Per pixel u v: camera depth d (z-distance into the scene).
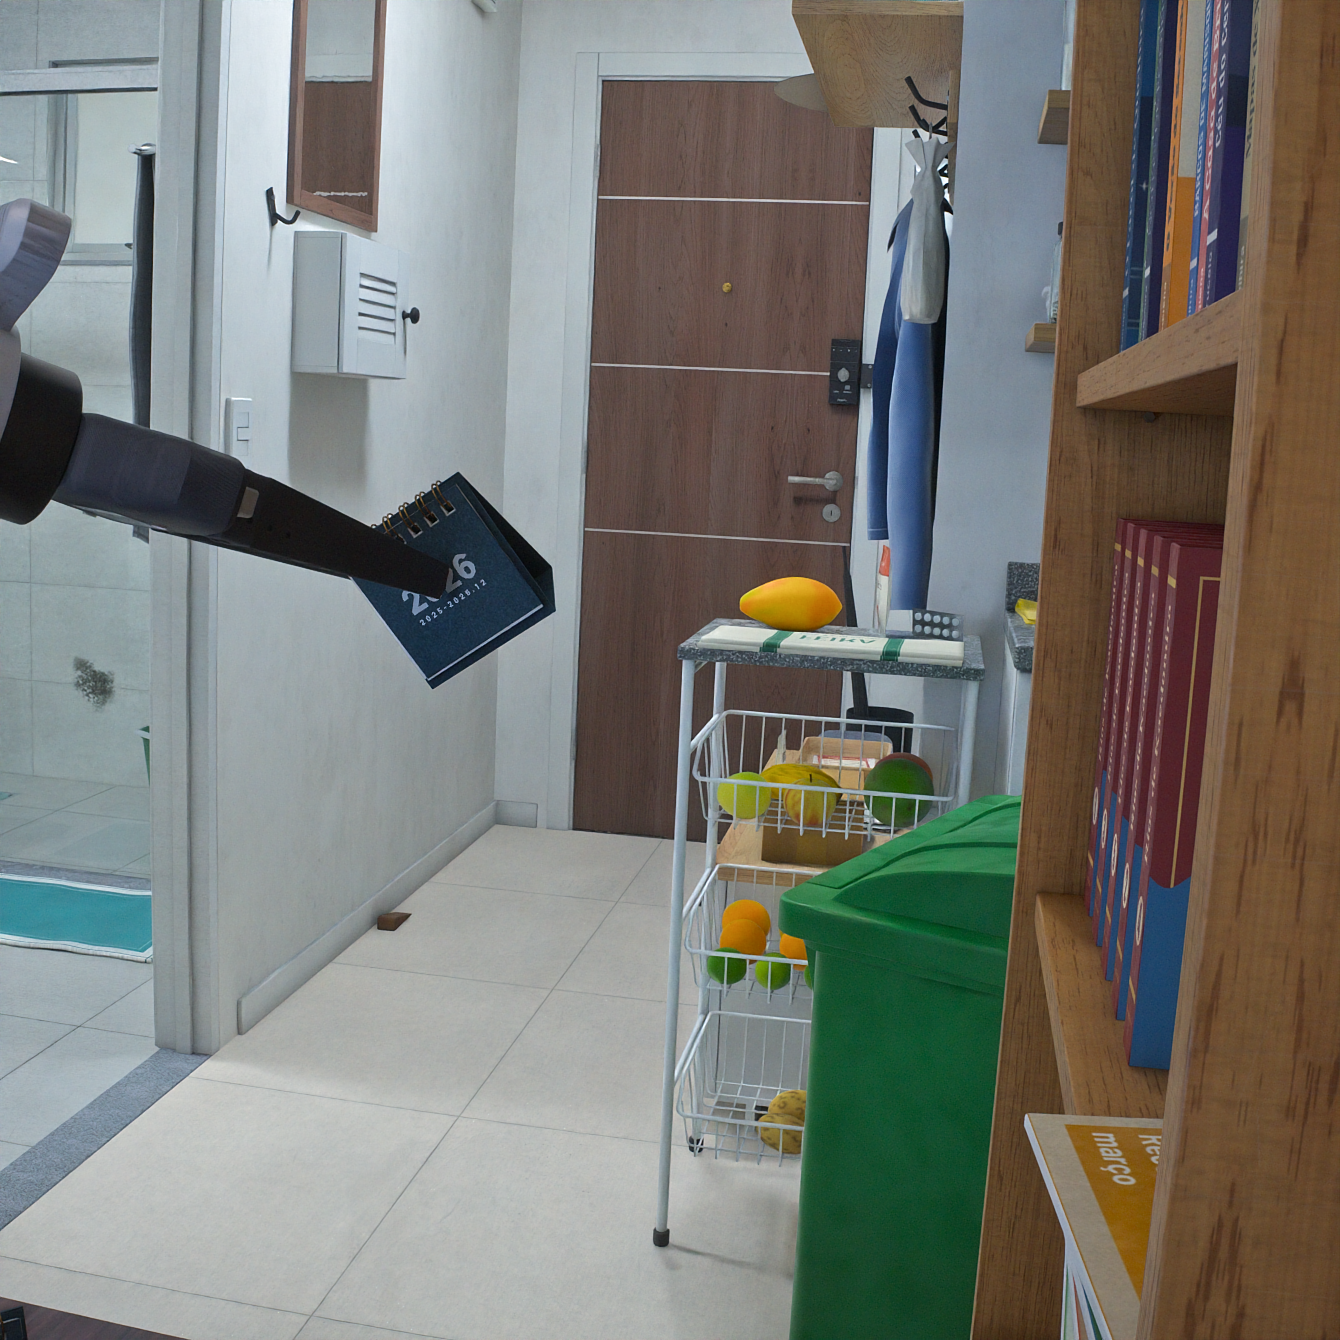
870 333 3.987
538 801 4.325
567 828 4.308
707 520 4.141
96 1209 2.115
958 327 2.217
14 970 3.008
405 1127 2.441
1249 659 0.277
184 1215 2.118
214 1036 2.674
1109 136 0.805
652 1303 1.969
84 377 4.409
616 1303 1.965
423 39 3.343
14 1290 1.895
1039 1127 0.514
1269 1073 0.286
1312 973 0.282
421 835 3.738
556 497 4.206
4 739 4.608
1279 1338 0.292
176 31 2.444
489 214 3.918
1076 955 0.754
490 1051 2.764
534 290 4.145
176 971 2.645
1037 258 2.184
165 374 2.521
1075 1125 0.516
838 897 1.226
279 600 2.837
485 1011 2.954
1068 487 0.832
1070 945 0.769
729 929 2.185
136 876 3.675
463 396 3.824
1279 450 0.272
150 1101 2.465
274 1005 2.897
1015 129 2.167
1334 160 0.264
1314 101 0.263
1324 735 0.276
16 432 0.500
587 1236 2.133
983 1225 0.894
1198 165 0.607
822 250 3.996
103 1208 2.119
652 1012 2.993
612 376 4.138
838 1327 1.245
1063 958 0.749
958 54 2.457
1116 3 0.795
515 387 4.188
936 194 2.336
